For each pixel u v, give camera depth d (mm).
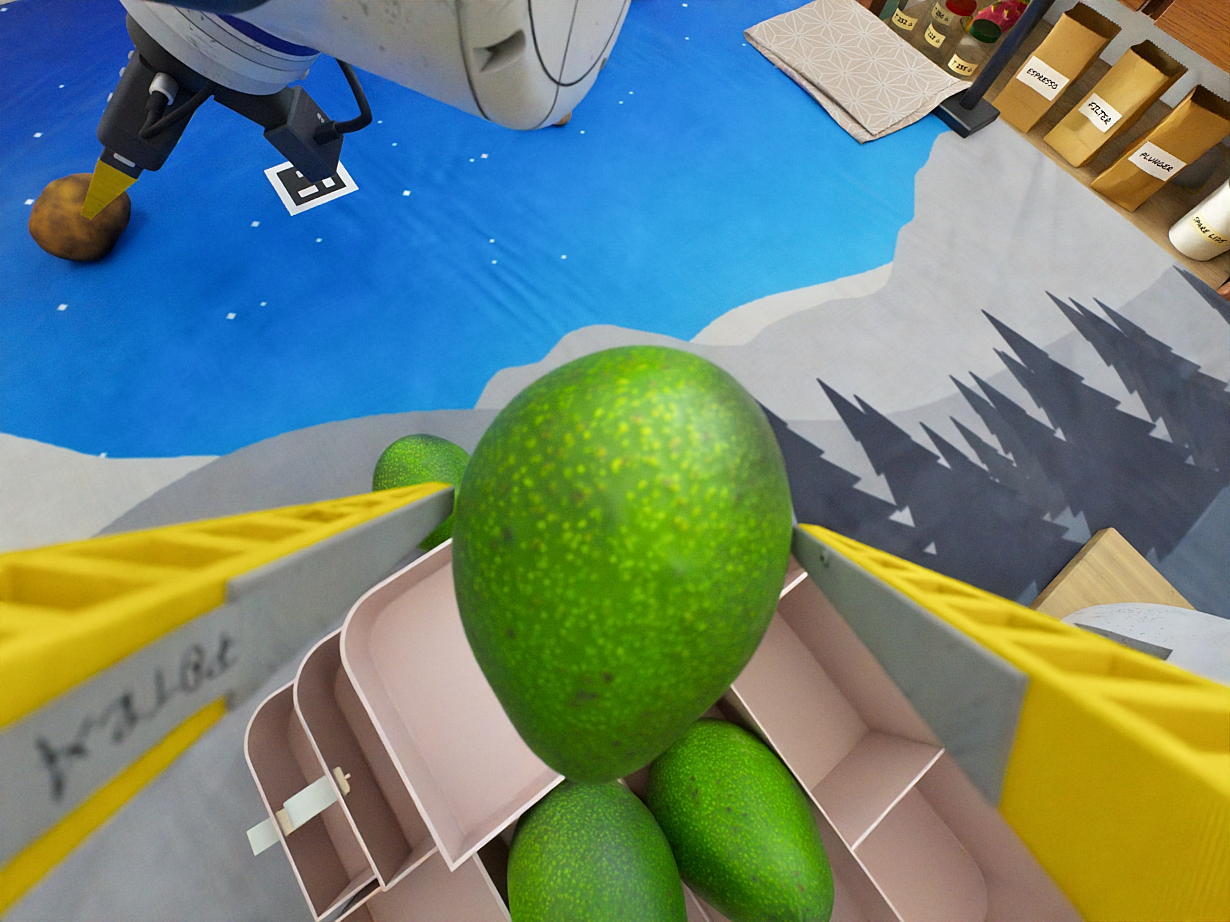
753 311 469
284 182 479
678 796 227
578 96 156
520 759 240
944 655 55
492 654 92
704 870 209
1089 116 1080
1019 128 1170
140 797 302
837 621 268
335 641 265
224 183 473
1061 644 52
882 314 480
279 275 442
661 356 91
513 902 195
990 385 461
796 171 540
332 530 64
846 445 427
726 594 82
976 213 540
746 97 577
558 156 519
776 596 94
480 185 497
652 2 627
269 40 268
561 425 82
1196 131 956
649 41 599
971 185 555
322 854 283
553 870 188
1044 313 497
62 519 355
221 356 410
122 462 373
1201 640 297
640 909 180
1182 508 432
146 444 379
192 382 400
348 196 479
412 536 87
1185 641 302
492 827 211
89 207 379
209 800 305
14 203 447
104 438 378
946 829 288
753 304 472
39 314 410
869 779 263
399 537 82
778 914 189
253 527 64
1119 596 384
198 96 291
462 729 243
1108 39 988
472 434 403
